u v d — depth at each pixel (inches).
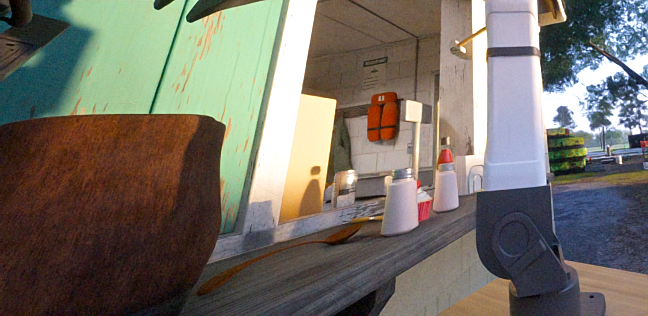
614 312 10.80
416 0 91.03
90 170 7.57
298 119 29.34
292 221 19.94
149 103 14.67
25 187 6.94
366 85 116.77
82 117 7.76
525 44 10.27
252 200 17.92
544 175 8.80
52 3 12.45
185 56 16.23
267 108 19.53
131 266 7.62
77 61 12.83
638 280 13.08
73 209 7.18
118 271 7.43
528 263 7.46
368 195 40.85
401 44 118.97
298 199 28.24
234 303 9.78
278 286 10.91
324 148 31.63
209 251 9.58
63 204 7.12
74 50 12.80
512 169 8.63
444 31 55.76
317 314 10.44
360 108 109.43
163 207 8.36
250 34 19.46
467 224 21.35
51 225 6.91
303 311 10.02
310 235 19.97
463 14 55.90
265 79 19.93
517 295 7.36
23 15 9.19
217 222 9.87
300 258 14.44
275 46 21.01
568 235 123.33
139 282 7.74
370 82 116.73
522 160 8.85
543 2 128.61
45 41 9.86
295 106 21.25
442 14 57.01
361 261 12.84
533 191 8.46
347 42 114.72
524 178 8.54
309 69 125.97
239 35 18.85
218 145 10.37
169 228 8.38
